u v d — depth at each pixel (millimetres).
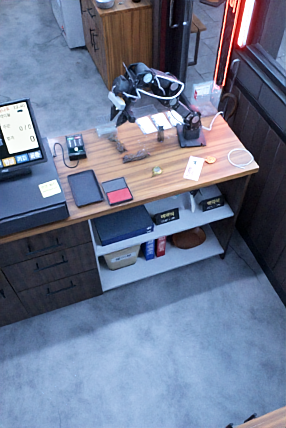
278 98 1865
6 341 2269
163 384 2118
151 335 2283
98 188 1748
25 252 1754
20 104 1515
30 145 1576
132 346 2245
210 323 2325
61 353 2224
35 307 2183
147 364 2183
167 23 3045
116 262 2323
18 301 2068
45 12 4685
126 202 1705
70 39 4044
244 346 2240
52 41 4282
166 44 3185
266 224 2318
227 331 2294
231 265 2563
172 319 2342
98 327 2315
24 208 1549
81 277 2098
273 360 2191
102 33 3168
